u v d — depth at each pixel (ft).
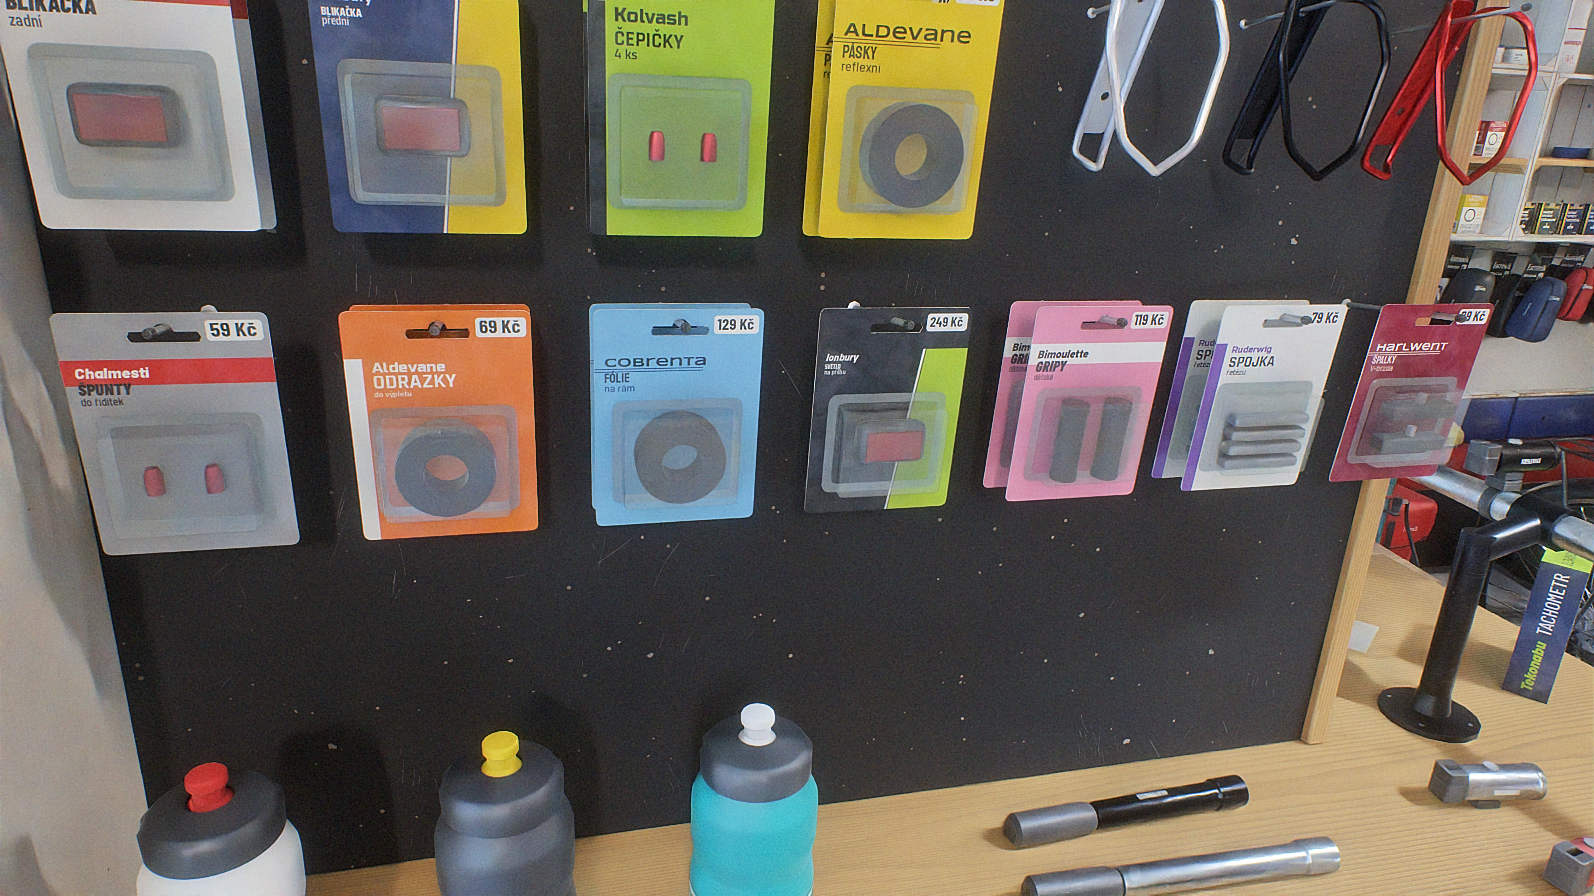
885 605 2.625
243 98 1.676
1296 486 2.845
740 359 2.022
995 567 2.674
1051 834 2.655
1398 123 2.440
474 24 1.714
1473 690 3.517
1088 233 2.430
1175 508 2.762
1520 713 3.391
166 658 2.198
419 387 1.885
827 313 2.028
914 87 1.944
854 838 2.671
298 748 2.342
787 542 2.493
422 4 1.683
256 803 1.675
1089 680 2.882
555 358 2.202
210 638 2.209
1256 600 2.945
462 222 1.839
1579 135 10.151
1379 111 2.524
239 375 1.796
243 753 2.313
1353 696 3.445
